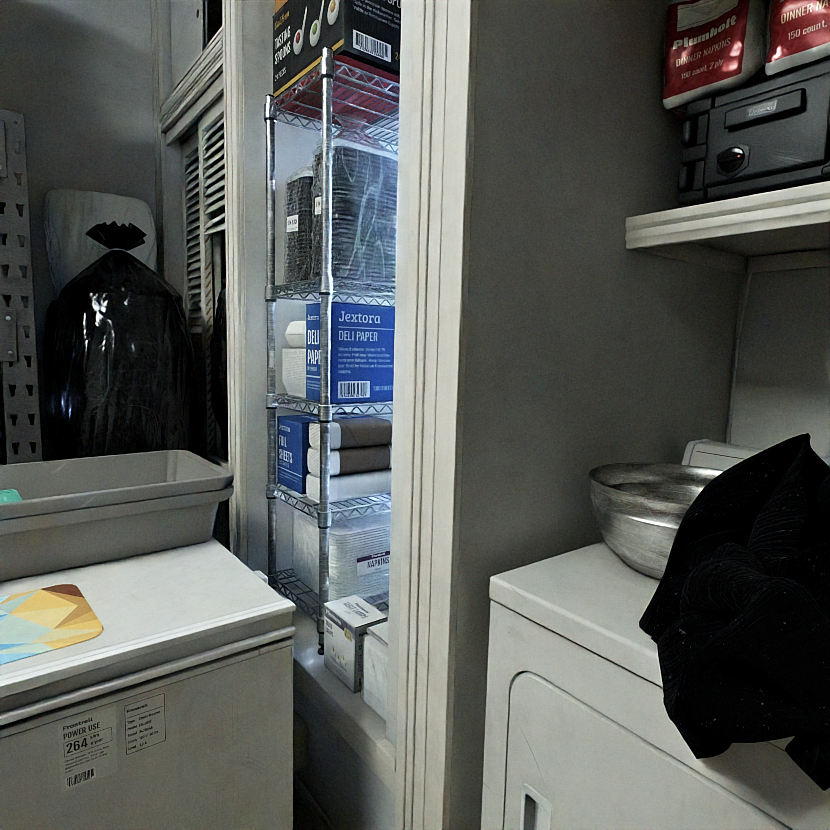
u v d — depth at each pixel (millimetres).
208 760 936
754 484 754
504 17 873
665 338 1256
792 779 587
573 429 1090
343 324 1401
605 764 764
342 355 1409
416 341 972
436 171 917
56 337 1725
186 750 912
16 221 1434
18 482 1335
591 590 875
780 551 679
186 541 1263
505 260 931
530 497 1034
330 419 1379
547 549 1081
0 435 1494
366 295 1783
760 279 1406
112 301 1657
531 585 888
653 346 1230
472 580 965
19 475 1337
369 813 1218
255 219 1623
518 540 1027
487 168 885
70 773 811
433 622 985
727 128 984
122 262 1760
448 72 883
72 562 1125
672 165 1199
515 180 925
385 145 1790
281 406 1571
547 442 1047
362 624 1282
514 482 1003
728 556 674
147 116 2238
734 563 633
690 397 1353
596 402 1126
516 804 902
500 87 883
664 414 1289
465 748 1001
